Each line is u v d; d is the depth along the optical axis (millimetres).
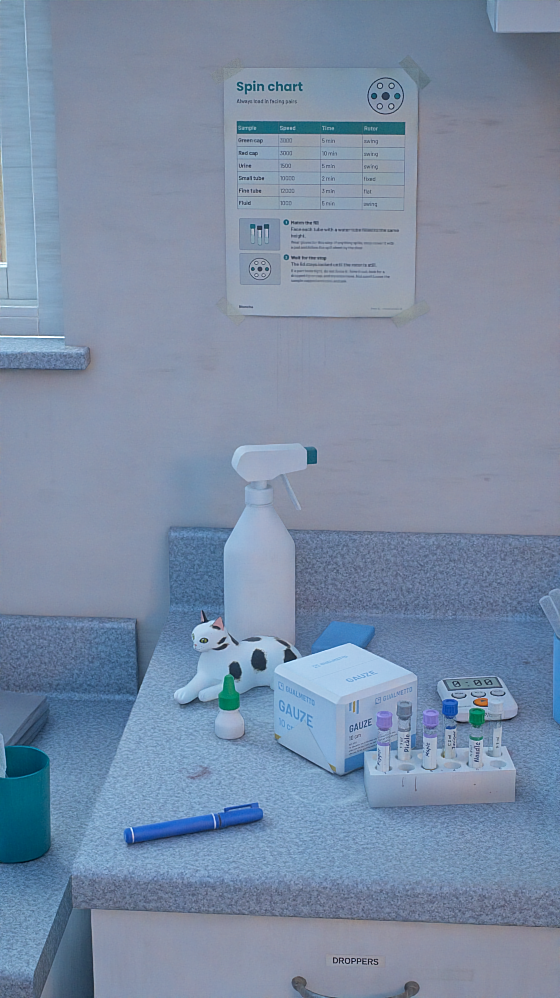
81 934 1959
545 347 2116
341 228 2090
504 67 2021
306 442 2175
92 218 2112
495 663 2074
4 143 2185
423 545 2181
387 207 2078
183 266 2121
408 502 2188
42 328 2205
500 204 2069
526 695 1992
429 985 1692
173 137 2076
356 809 1747
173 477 2203
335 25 2022
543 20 1690
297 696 1834
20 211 2209
